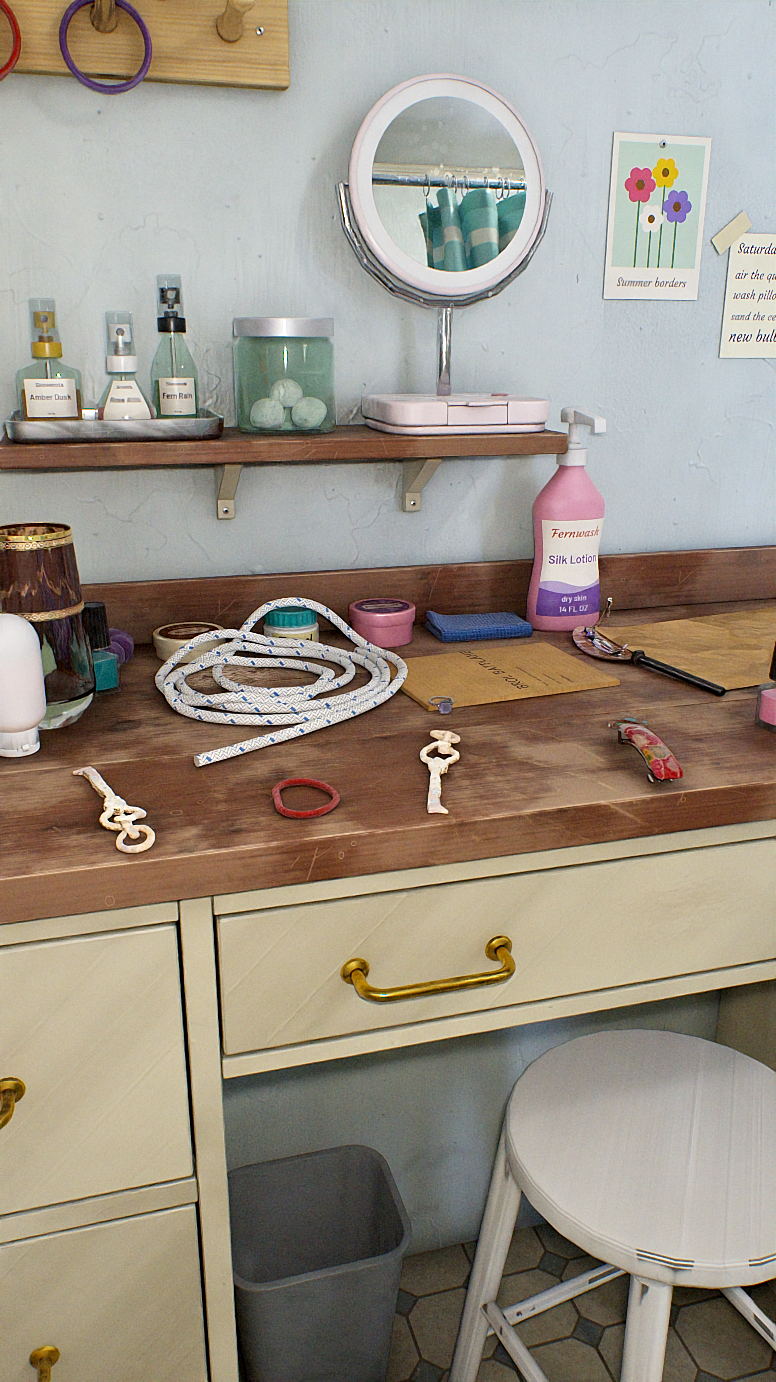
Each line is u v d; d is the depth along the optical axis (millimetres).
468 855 664
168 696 842
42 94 866
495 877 702
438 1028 724
